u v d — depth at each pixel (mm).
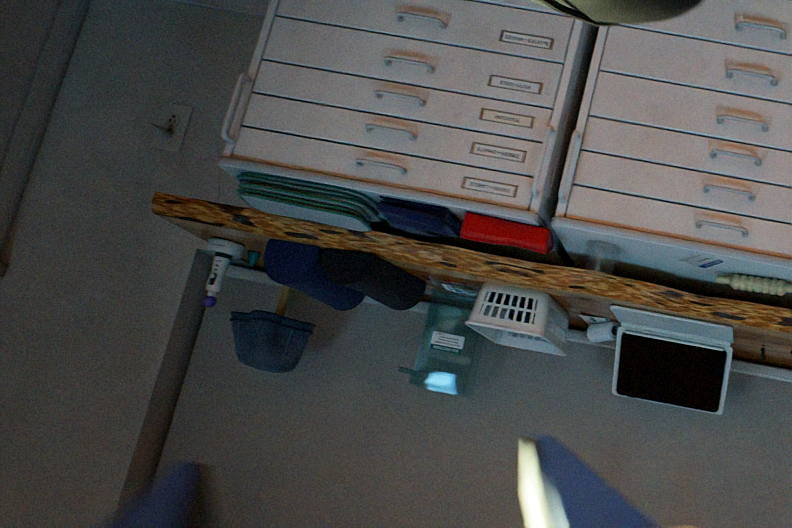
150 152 2630
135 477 2489
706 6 2118
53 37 2614
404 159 2059
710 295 2370
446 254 2182
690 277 2230
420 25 2122
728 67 2089
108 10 2720
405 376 2574
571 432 2533
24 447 2472
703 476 2502
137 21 2711
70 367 2512
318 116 2085
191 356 2598
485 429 2540
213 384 2581
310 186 2055
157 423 2539
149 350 2517
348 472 2525
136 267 2564
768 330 2165
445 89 2091
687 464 2510
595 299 2201
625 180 2039
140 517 173
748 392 2544
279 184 2058
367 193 2054
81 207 2602
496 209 2014
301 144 2073
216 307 2624
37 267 2570
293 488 2520
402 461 2528
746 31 2106
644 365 2396
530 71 2092
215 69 2676
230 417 2562
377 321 2606
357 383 2573
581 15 563
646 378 2411
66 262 2571
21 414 2490
